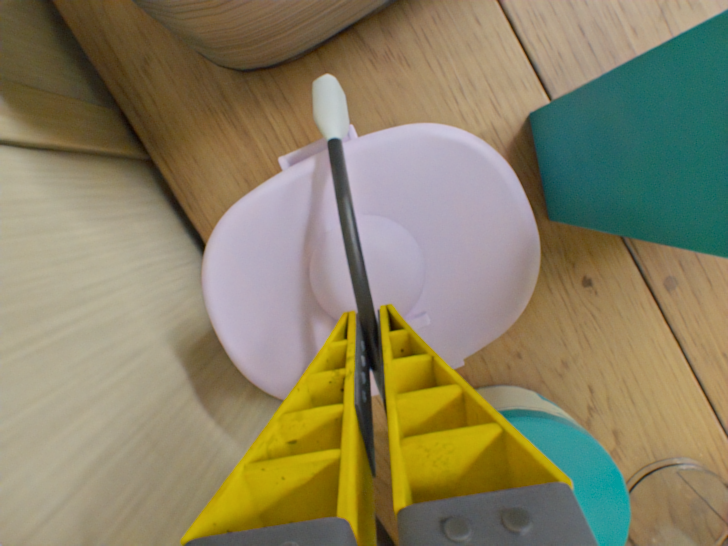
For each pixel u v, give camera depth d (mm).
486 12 295
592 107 212
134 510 174
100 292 219
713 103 137
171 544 181
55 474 153
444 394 112
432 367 127
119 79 309
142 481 184
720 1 288
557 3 292
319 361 135
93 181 262
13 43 261
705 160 146
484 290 184
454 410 114
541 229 312
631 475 334
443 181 179
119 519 166
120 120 317
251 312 190
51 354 176
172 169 316
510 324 187
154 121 312
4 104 217
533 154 306
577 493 271
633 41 293
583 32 294
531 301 319
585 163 233
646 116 172
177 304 274
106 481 169
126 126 320
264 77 306
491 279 184
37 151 231
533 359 325
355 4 260
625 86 181
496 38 296
